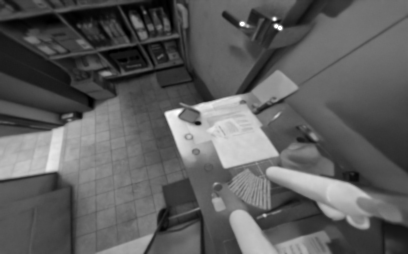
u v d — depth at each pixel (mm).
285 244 246
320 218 266
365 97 256
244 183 299
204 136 373
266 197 284
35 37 1029
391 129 242
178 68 1722
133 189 1049
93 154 1216
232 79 615
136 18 1084
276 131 375
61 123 1376
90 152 1227
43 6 864
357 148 307
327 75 300
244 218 243
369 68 235
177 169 1121
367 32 220
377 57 221
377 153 276
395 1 184
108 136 1311
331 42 269
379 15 202
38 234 762
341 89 287
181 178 1082
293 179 224
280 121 393
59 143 1286
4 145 1294
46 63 1134
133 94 1609
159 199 1007
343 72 271
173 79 1611
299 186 207
